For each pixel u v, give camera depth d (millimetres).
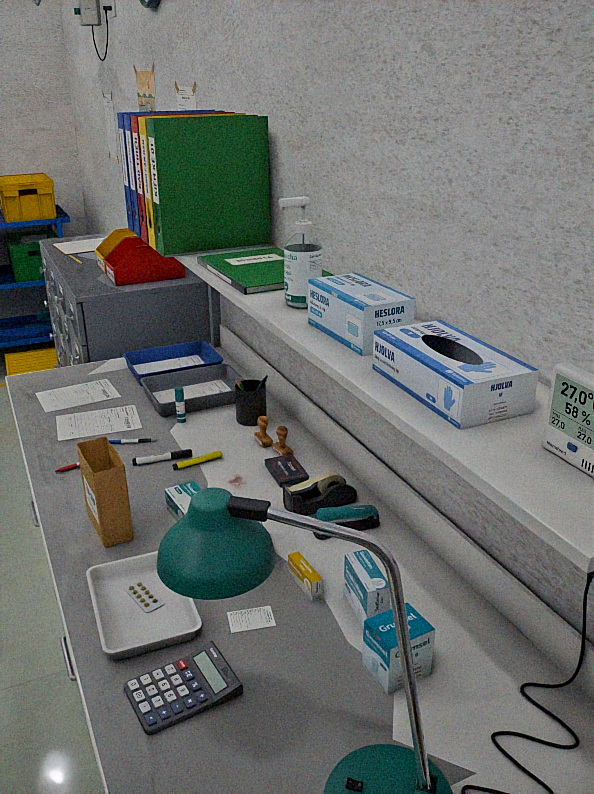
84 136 4181
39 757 1909
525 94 978
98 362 2249
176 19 2275
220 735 981
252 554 744
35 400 1991
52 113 4366
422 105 1194
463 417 900
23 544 2785
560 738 972
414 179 1255
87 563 1329
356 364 1109
